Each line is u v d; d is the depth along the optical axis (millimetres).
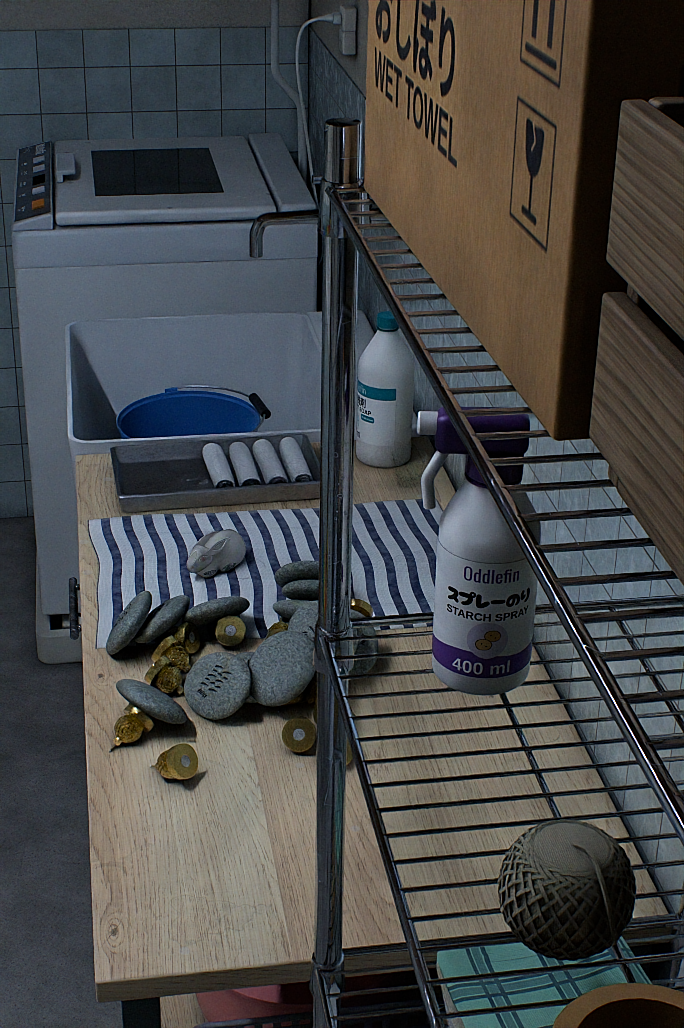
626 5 611
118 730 1740
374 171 1003
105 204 3002
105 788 1681
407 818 1645
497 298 760
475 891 1547
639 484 596
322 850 1309
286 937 1485
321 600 1202
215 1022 2000
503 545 1080
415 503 2281
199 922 1501
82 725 3149
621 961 903
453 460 2350
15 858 2787
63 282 3004
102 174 3184
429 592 2057
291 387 3028
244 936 1485
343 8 2921
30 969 2546
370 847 1603
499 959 1321
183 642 1894
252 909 1518
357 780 1701
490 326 776
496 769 1723
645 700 521
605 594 1678
